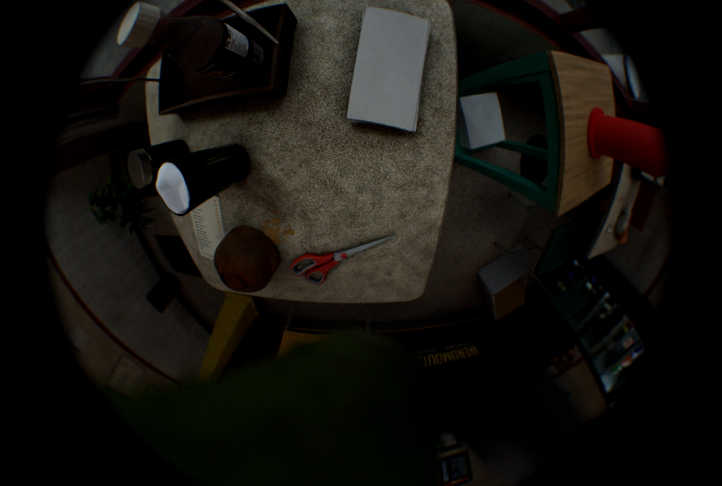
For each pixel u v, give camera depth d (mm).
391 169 252
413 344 1408
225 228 304
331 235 307
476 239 1205
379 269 344
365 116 196
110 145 521
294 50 167
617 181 211
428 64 176
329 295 386
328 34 158
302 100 204
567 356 859
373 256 328
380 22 134
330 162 248
